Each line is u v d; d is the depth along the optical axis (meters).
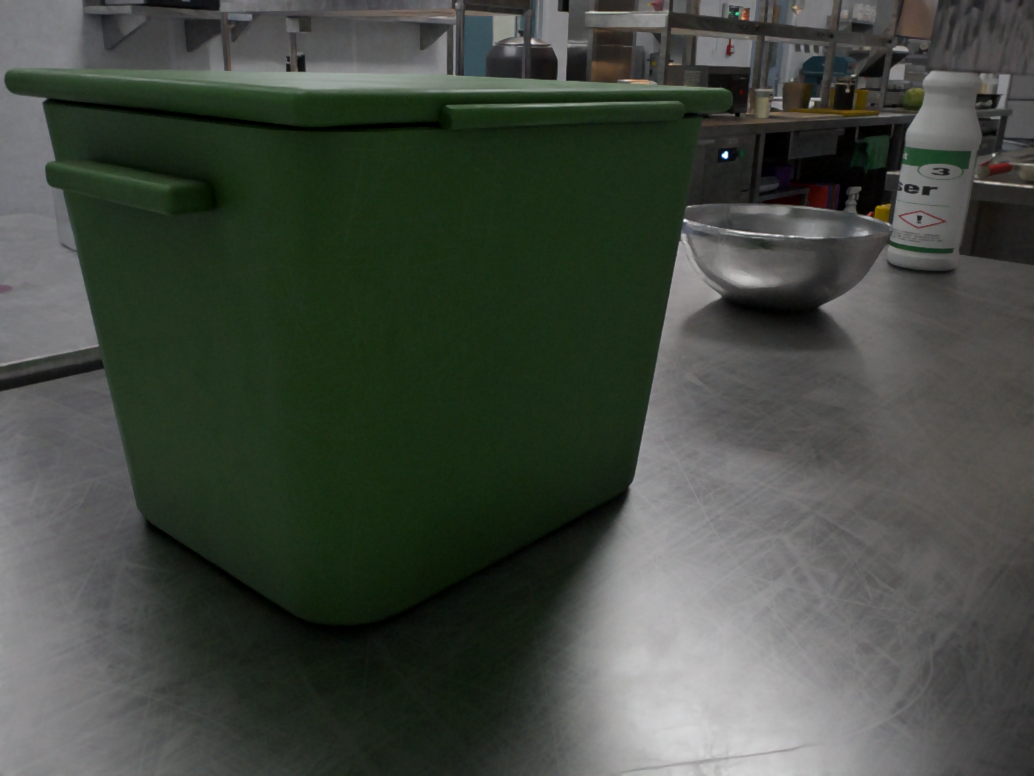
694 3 4.718
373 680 0.332
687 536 0.441
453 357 0.342
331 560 0.343
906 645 0.362
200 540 0.397
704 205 0.939
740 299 0.849
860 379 0.675
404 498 0.346
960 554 0.432
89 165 0.340
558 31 7.671
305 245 0.292
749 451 0.541
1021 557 0.431
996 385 0.671
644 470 0.511
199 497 0.385
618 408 0.445
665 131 0.403
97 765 0.288
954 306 0.898
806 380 0.669
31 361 0.625
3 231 1.046
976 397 0.645
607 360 0.424
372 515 0.338
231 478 0.361
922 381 0.675
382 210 0.295
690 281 0.966
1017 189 1.942
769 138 4.266
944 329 0.815
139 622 0.361
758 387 0.651
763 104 4.223
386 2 2.735
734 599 0.390
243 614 0.368
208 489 0.377
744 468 0.518
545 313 0.377
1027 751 0.307
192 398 0.363
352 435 0.322
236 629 0.358
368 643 0.352
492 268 0.344
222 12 3.289
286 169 0.283
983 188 1.984
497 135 0.324
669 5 3.885
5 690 0.320
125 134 0.336
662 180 0.413
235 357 0.331
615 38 4.400
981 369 0.707
